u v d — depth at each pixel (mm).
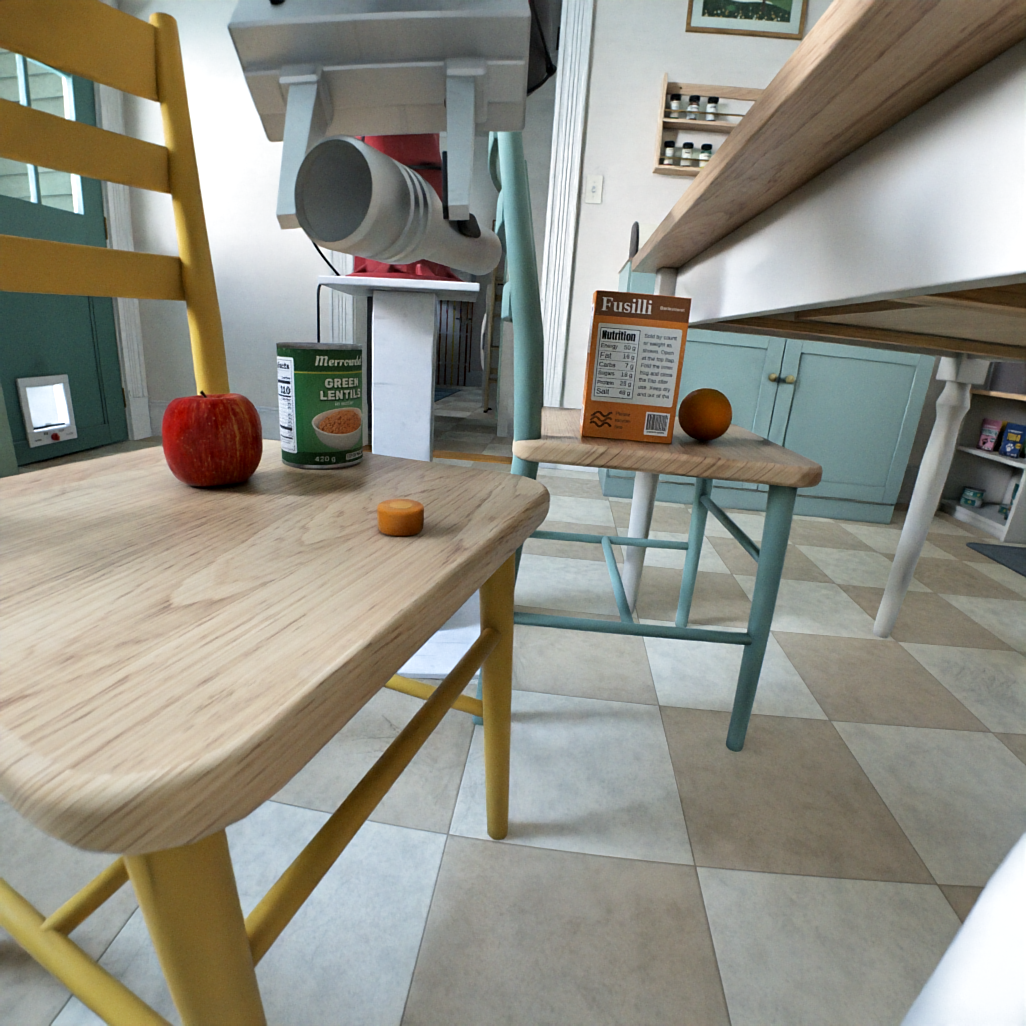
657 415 678
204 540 289
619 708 844
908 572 1036
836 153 335
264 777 152
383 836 588
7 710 149
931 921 502
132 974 417
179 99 465
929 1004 169
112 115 2079
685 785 689
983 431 2021
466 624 1046
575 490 2095
